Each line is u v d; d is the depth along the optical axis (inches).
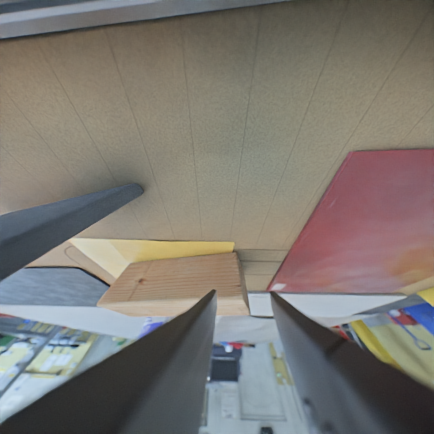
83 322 31.49
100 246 8.80
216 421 109.57
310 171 4.96
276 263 9.87
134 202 6.19
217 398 119.34
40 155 4.80
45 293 15.86
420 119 3.82
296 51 3.03
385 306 18.55
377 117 3.82
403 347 92.34
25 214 4.42
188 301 6.43
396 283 11.42
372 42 2.92
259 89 3.48
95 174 5.26
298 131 4.10
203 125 4.05
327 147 4.39
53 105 3.81
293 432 105.66
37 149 4.66
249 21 2.78
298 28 2.82
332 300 14.57
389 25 2.77
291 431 106.02
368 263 9.20
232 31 2.87
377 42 2.92
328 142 4.29
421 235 7.04
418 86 3.37
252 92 3.52
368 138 4.18
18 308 22.32
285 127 4.04
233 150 4.52
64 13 2.49
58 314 25.28
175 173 5.15
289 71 3.25
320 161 4.70
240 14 2.72
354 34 2.85
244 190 5.60
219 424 108.40
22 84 3.52
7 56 3.19
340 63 3.14
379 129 4.01
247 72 3.27
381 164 4.55
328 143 4.31
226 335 40.63
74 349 147.22
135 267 9.39
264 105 3.69
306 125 3.99
